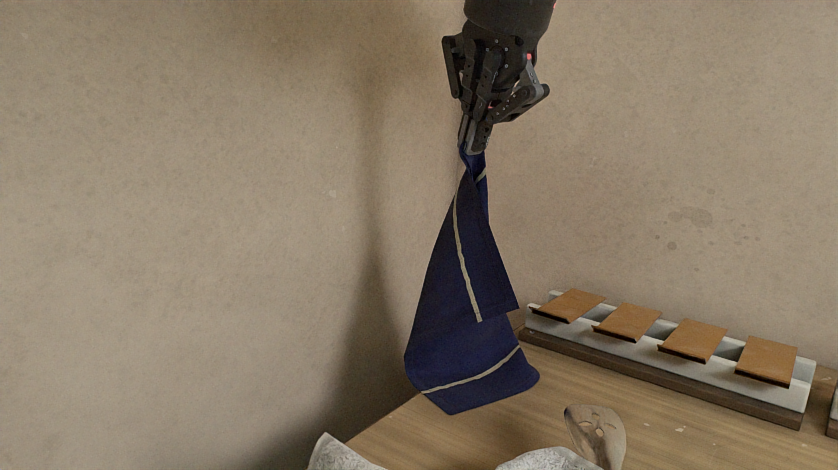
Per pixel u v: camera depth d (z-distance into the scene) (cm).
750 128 74.5
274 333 74.1
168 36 55.9
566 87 86.7
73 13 49.1
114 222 55.3
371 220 84.6
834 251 71.9
